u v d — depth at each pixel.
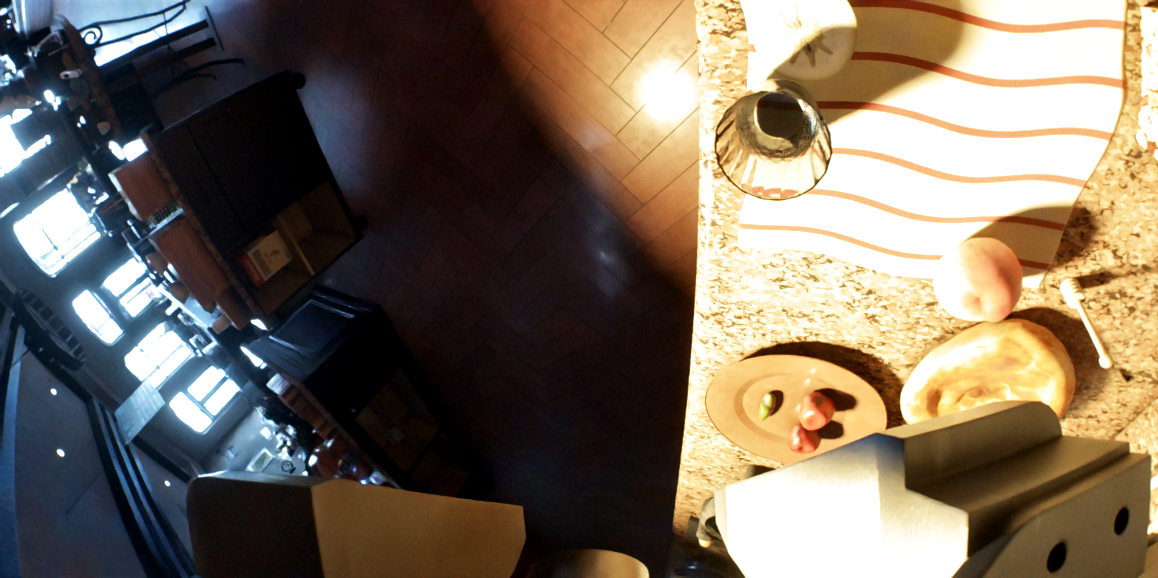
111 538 3.521
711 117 0.371
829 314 0.445
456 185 1.919
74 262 6.731
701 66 0.347
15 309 2.683
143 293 8.655
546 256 1.959
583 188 1.604
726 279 0.488
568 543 5.993
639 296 1.849
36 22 3.286
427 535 0.069
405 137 1.856
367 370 3.257
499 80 1.438
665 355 2.028
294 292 2.081
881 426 0.481
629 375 2.277
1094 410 0.300
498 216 1.929
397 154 1.961
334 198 2.238
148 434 8.349
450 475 4.945
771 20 0.257
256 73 2.039
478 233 2.077
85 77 1.260
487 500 6.414
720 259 0.473
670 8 1.022
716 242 0.461
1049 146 0.216
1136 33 0.122
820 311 0.448
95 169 2.783
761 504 0.076
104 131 1.441
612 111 1.332
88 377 6.857
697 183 1.365
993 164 0.255
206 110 1.447
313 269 2.220
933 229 0.321
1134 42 0.127
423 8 1.347
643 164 1.415
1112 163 0.185
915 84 0.257
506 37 1.305
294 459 10.207
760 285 0.469
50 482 3.118
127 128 3.007
